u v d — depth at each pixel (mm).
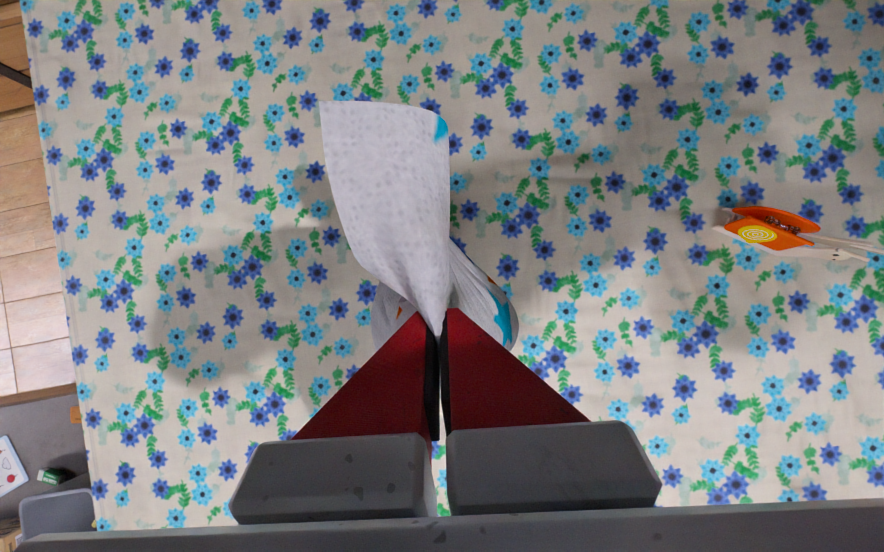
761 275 375
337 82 409
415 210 81
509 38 397
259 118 414
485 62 398
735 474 373
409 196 81
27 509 520
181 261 417
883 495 364
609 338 384
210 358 413
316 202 408
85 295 424
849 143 372
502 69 397
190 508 411
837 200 372
